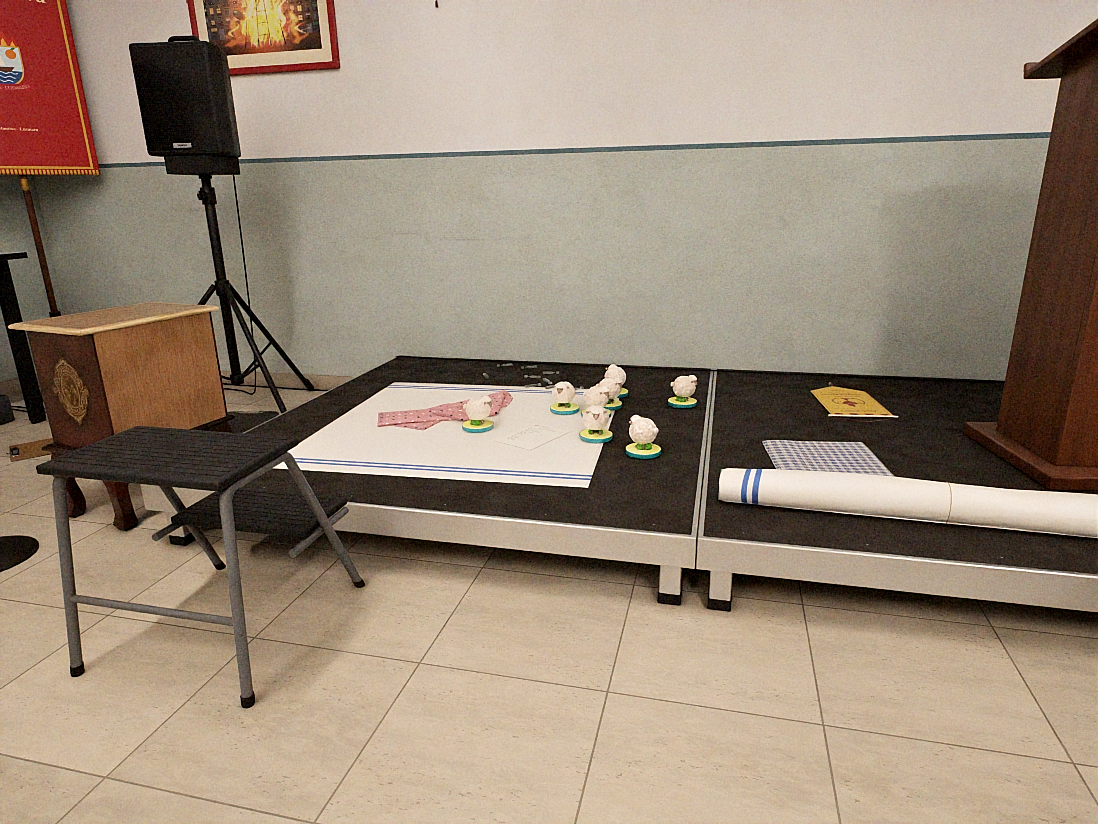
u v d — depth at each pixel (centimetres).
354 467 198.4
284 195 330.1
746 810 110.1
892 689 136.1
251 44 311.2
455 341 331.0
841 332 287.8
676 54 272.3
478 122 298.4
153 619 163.1
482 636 154.6
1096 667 141.2
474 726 128.5
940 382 274.3
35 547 196.3
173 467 130.8
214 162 264.5
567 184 297.0
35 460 265.0
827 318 287.5
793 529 158.0
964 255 268.7
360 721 130.2
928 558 144.8
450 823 108.8
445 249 318.7
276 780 117.4
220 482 124.1
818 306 287.0
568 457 203.0
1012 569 140.4
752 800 111.9
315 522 159.5
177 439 146.1
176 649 152.0
